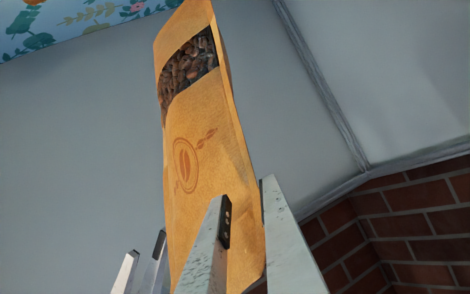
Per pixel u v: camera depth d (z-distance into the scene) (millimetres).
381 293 1128
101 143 761
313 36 914
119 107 789
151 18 857
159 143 797
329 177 904
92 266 704
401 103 768
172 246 264
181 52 254
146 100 810
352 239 1139
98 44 805
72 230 708
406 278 1078
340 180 911
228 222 159
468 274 861
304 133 911
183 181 233
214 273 130
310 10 886
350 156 935
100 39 809
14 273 658
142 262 733
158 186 776
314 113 932
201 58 241
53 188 715
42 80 753
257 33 935
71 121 753
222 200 172
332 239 1118
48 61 765
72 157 738
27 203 694
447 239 885
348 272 1110
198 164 215
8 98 724
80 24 757
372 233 1137
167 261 748
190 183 224
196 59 238
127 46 824
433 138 733
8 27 639
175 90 243
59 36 759
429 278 991
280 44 948
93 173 743
